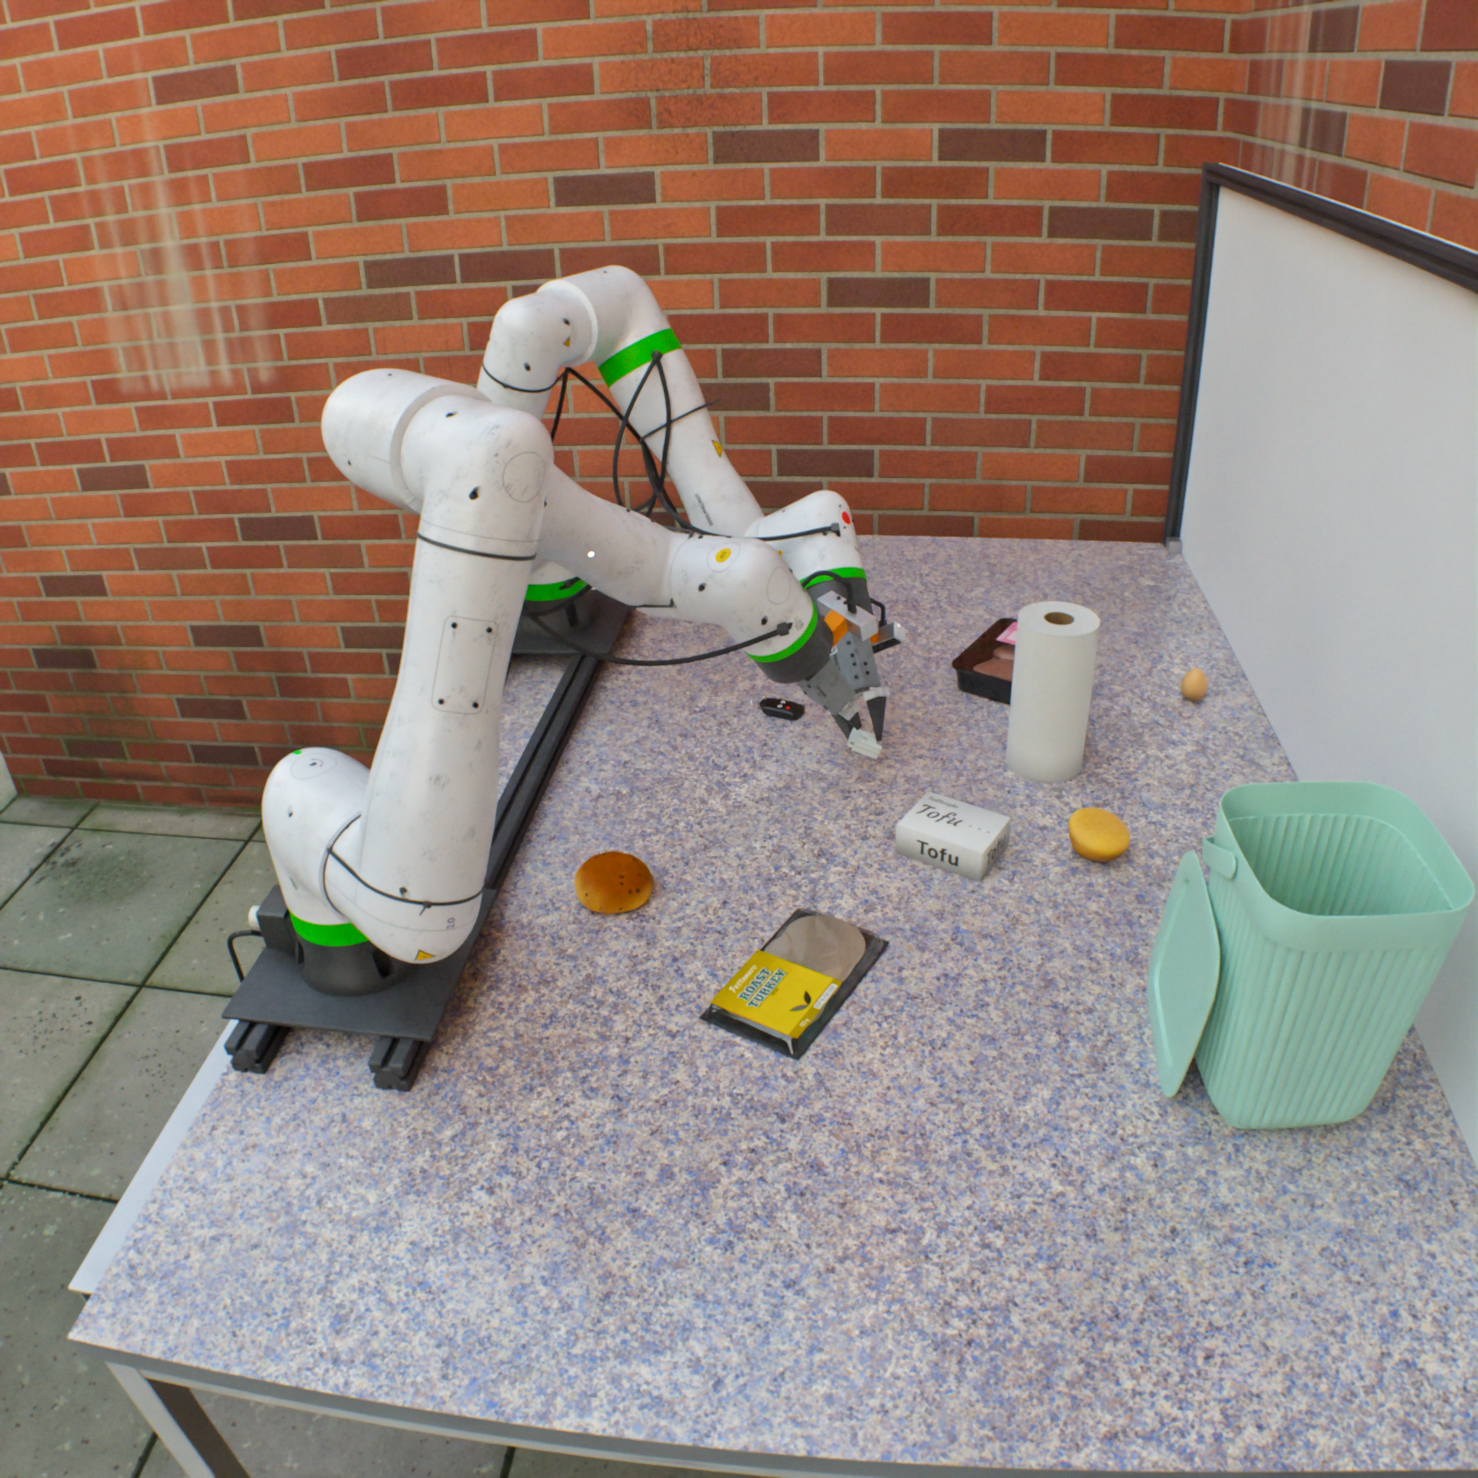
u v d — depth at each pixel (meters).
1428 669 1.202
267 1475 1.630
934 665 1.952
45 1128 2.238
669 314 2.437
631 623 2.129
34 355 2.621
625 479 2.640
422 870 1.029
